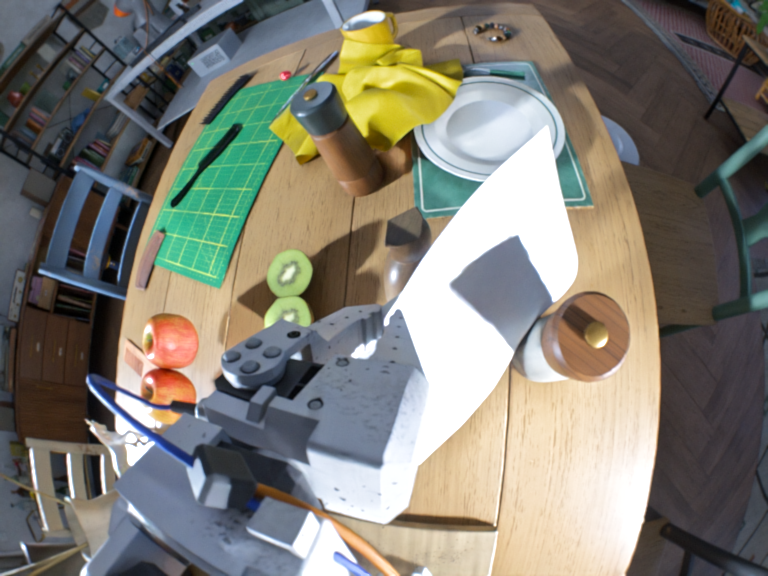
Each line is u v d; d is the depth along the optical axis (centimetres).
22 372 85.4
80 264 149.4
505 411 27.1
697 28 101.4
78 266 154.8
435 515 25.7
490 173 31.9
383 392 8.2
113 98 132.5
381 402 7.9
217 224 44.3
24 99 67.1
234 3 95.5
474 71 39.2
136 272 49.9
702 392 68.8
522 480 24.5
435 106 35.0
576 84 34.6
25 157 96.9
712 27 83.8
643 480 20.1
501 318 20.0
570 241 19.8
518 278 19.3
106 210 65.2
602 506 20.8
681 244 49.0
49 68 78.3
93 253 61.3
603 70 115.5
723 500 47.9
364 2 152.3
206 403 7.9
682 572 20.5
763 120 57.0
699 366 72.1
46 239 116.8
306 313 31.8
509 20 42.4
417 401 8.4
